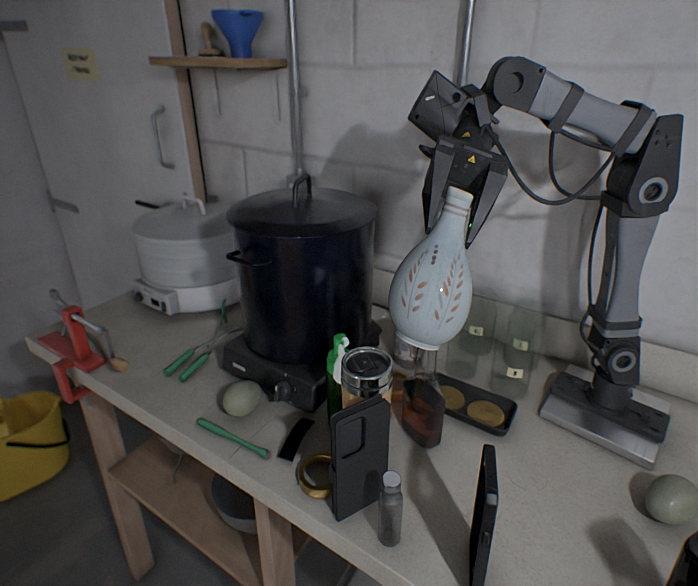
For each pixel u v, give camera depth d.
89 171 1.725
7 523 1.691
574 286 0.940
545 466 0.741
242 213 0.800
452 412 0.823
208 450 0.767
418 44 0.946
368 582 1.140
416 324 0.543
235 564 1.060
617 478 0.723
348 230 0.755
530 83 0.611
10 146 1.858
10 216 1.908
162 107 1.359
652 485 0.659
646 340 0.897
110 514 1.714
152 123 1.350
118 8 1.323
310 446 0.774
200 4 1.231
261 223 0.757
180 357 0.970
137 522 1.439
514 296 1.019
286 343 0.821
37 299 2.065
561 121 0.623
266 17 1.129
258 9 1.134
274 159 1.275
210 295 1.141
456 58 0.914
